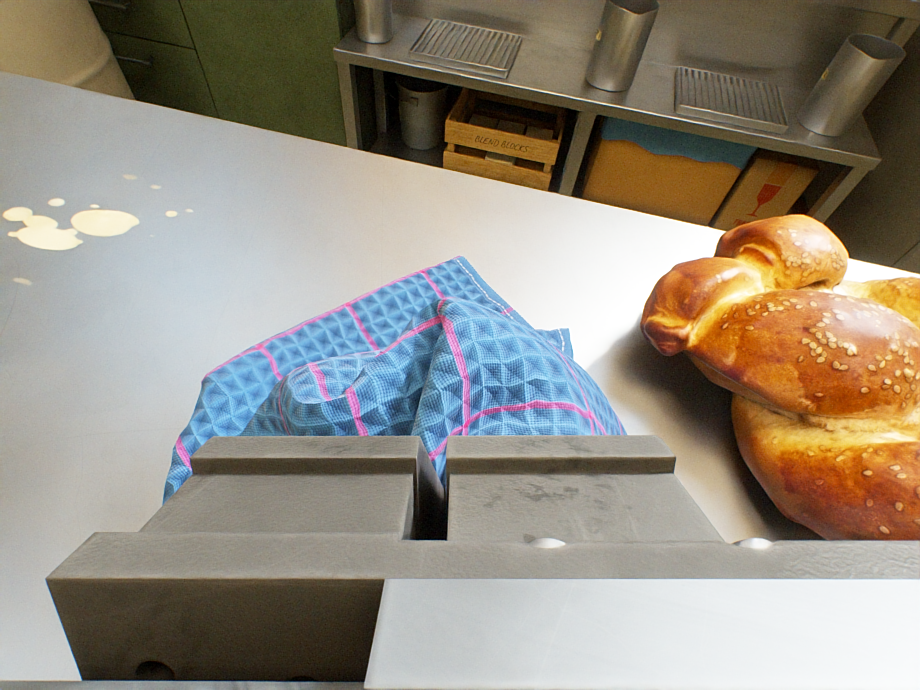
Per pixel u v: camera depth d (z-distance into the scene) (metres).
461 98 1.536
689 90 1.206
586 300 0.278
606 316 0.272
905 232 1.212
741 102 1.225
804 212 1.834
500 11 1.324
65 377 0.227
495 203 0.322
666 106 1.194
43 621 0.172
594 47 1.182
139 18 1.387
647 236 0.313
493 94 1.630
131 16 1.388
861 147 1.147
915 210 1.198
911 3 1.081
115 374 0.230
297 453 0.054
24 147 0.321
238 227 0.292
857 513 0.172
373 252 0.288
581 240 0.307
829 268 0.223
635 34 1.098
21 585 0.178
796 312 0.193
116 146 0.329
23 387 0.223
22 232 0.277
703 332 0.216
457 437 0.057
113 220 0.288
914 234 1.182
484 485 0.051
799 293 0.201
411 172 0.335
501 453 0.054
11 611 0.173
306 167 0.330
